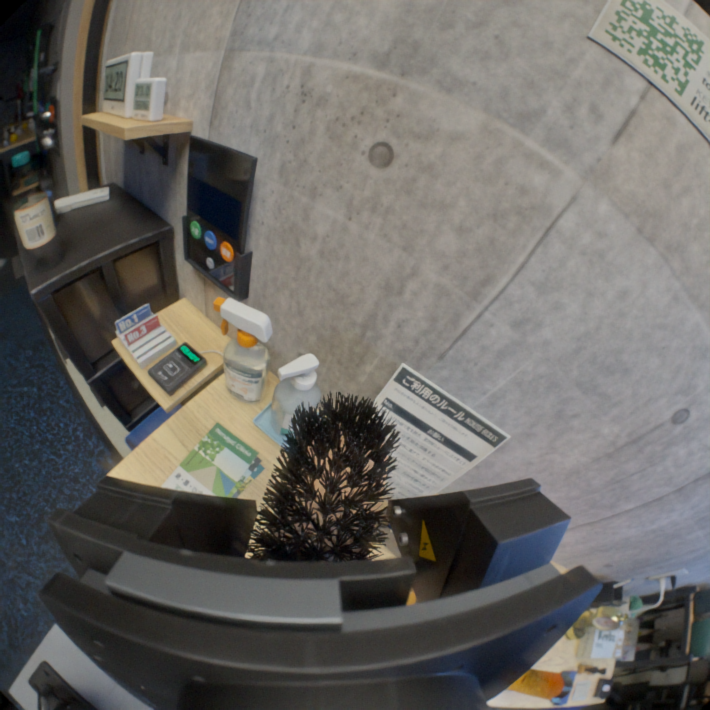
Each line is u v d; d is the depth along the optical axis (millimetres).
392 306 326
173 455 385
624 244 157
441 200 227
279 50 180
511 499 61
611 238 162
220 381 506
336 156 245
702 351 143
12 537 353
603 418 251
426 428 357
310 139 244
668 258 136
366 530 119
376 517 129
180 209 419
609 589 374
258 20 155
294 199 301
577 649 310
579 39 74
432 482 396
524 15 81
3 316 760
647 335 180
